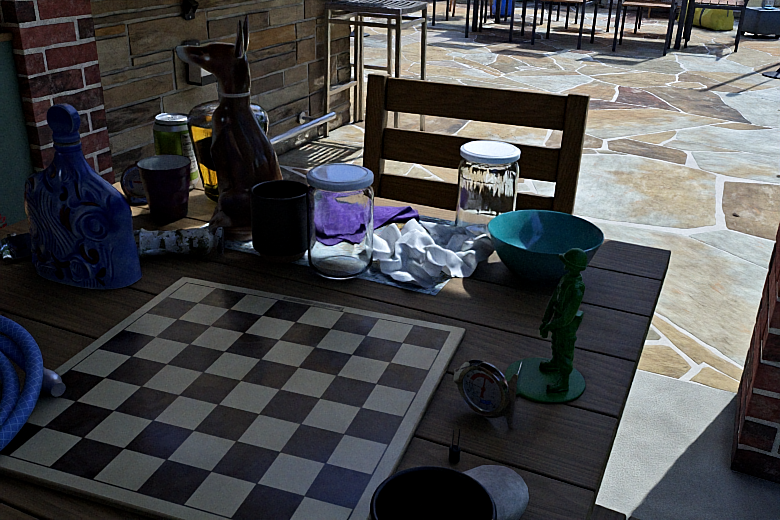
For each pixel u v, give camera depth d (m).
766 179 3.836
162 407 0.714
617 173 3.867
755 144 4.431
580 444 0.692
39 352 0.732
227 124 1.059
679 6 9.661
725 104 5.374
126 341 0.820
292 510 0.596
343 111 4.567
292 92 3.987
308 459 0.652
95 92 2.625
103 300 0.921
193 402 0.723
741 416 1.821
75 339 0.837
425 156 1.622
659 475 1.777
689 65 6.771
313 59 4.129
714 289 2.680
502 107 1.536
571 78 6.098
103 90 2.807
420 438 0.698
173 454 0.653
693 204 3.474
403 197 1.665
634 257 1.076
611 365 0.815
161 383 0.750
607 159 4.085
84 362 0.781
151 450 0.658
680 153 4.226
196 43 3.196
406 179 1.651
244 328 0.852
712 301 2.596
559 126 1.507
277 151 3.964
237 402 0.724
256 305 0.902
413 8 4.046
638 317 0.914
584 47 7.556
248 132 1.064
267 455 0.655
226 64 1.031
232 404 0.721
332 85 4.381
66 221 0.917
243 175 1.075
